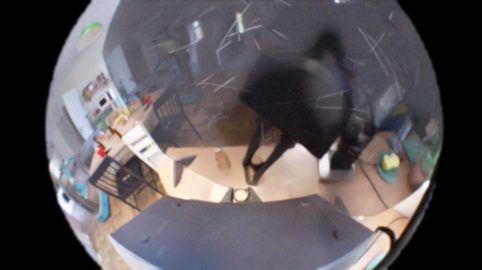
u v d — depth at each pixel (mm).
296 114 68
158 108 142
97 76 1217
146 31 59
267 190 185
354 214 151
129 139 593
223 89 78
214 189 354
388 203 79
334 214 53
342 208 143
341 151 70
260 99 72
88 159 1336
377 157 55
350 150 66
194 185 369
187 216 61
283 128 80
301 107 64
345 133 60
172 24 52
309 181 115
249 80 66
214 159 176
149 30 58
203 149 166
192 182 377
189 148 193
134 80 122
